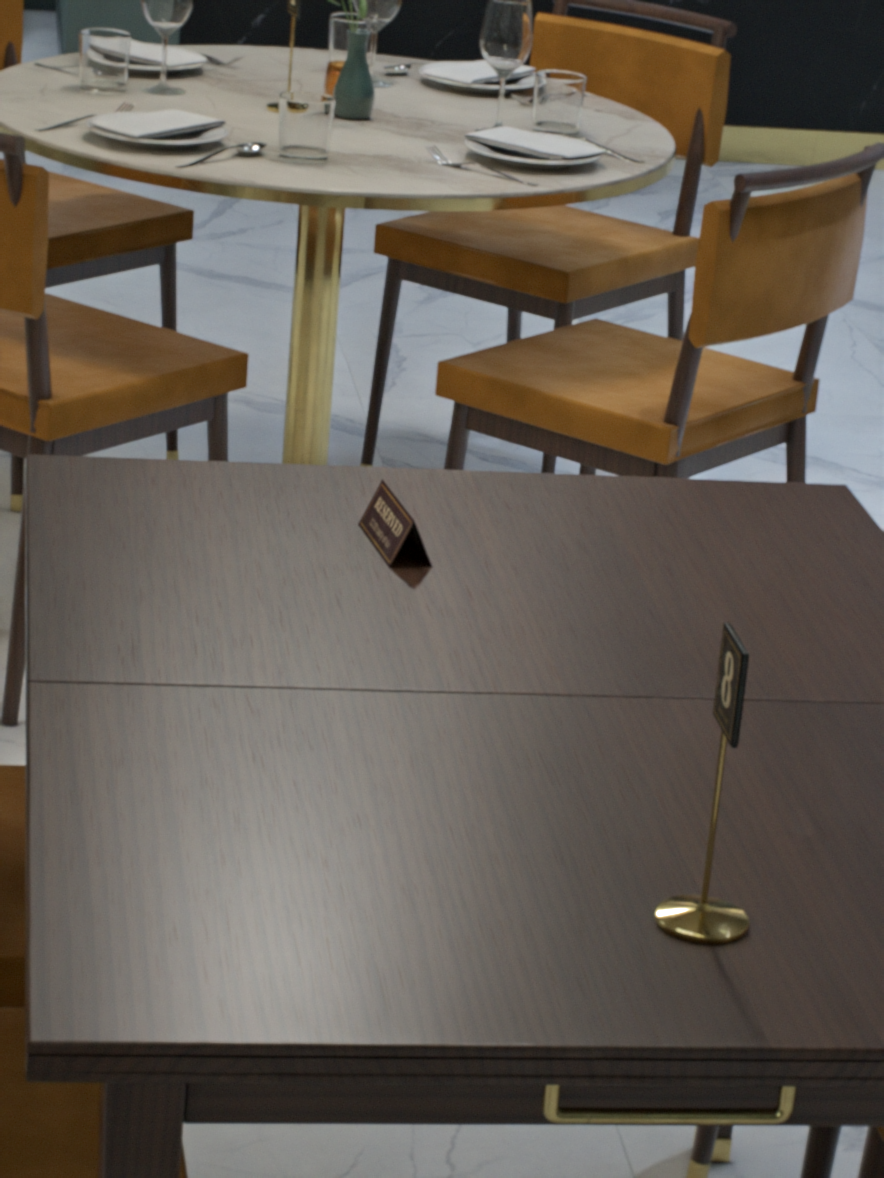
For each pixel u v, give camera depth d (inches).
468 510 116.04
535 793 91.24
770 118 326.73
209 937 80.57
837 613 108.45
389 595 106.46
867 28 324.58
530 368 175.64
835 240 170.05
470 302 262.27
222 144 175.32
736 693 80.25
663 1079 77.20
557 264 200.00
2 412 163.98
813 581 111.51
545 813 89.92
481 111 190.92
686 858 87.72
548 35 215.18
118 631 101.08
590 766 93.53
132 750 91.85
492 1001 78.44
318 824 87.88
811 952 82.62
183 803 88.51
